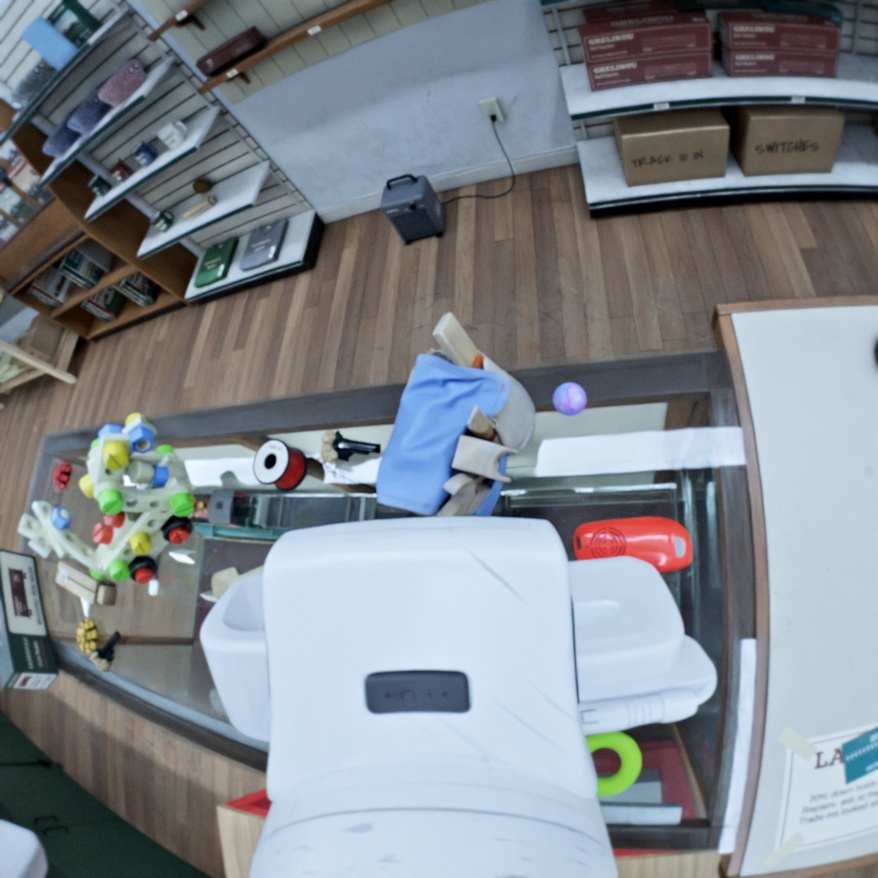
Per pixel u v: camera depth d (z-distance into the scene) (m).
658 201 1.579
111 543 0.615
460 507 0.432
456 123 1.722
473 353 0.463
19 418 3.337
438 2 1.203
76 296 2.513
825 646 0.361
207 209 1.947
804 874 0.266
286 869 0.066
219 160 1.890
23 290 2.433
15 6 0.876
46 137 1.573
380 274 2.040
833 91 0.949
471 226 1.937
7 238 2.022
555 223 1.778
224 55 1.279
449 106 1.643
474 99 1.602
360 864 0.063
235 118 1.680
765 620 0.398
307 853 0.067
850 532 0.385
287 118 1.703
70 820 1.375
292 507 0.878
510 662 0.087
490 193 1.964
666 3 1.037
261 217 2.280
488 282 1.802
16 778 1.506
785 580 0.402
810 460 0.427
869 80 0.899
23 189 1.705
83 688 1.992
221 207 1.897
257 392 2.095
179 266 2.462
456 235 1.952
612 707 0.137
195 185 1.960
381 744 0.087
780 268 1.361
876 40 0.850
